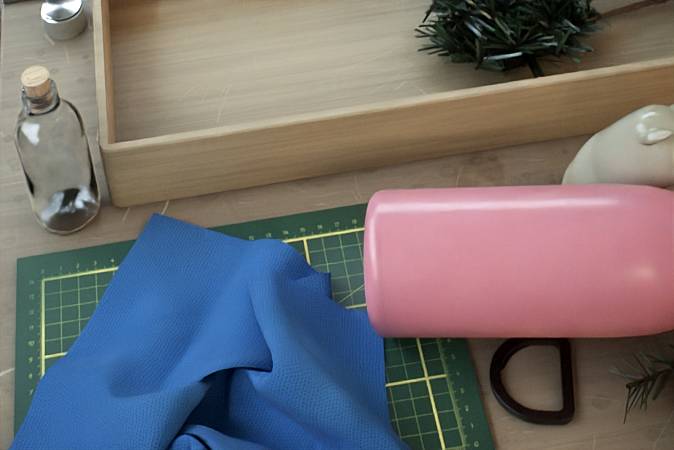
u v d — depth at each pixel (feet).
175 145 2.464
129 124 2.680
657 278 2.062
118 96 2.738
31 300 2.399
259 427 2.179
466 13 2.692
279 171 2.548
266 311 2.190
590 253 2.077
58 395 2.210
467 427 2.162
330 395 2.081
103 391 2.154
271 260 2.368
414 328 2.175
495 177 2.546
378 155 2.559
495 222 2.126
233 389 2.207
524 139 2.588
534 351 2.268
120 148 2.454
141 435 2.053
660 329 2.122
